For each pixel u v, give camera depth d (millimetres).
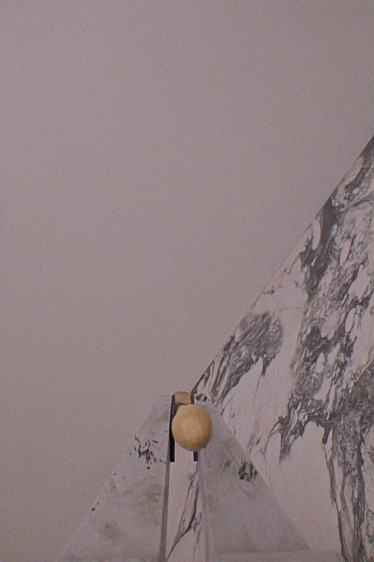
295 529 66
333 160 549
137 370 509
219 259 517
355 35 516
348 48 516
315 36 494
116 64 414
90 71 406
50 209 423
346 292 388
